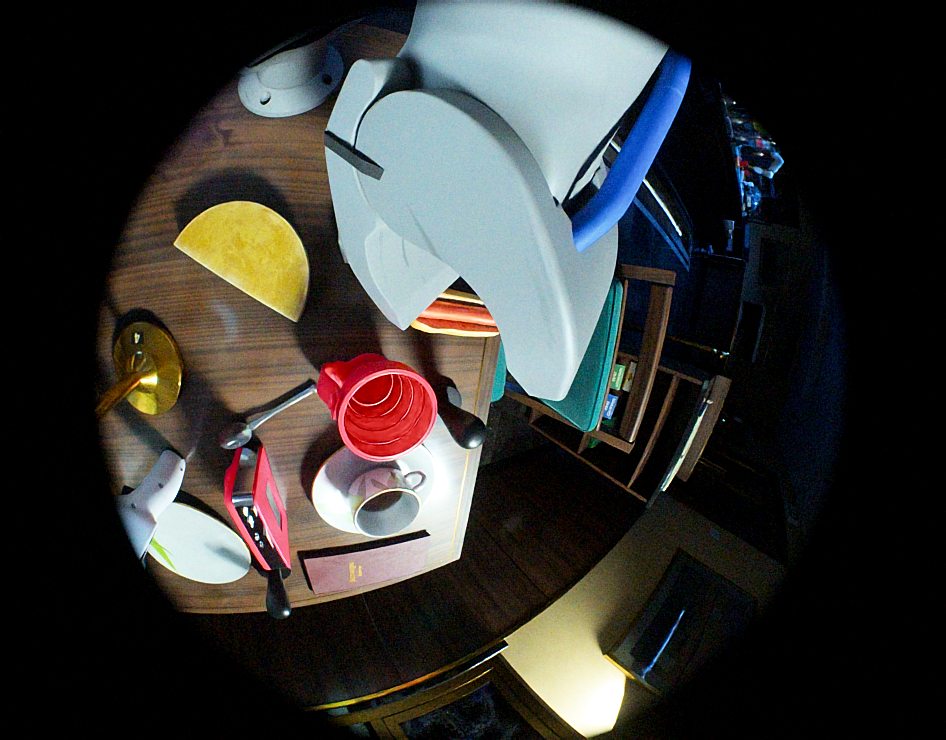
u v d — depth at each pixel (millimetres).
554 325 64
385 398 287
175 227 107
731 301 3353
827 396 1219
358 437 219
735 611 470
